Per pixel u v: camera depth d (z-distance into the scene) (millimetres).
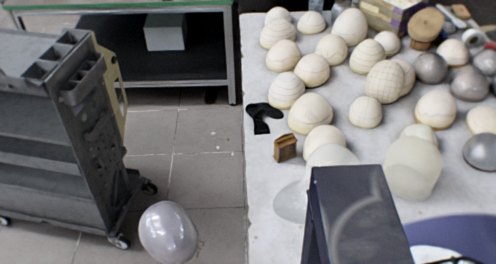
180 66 2960
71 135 1696
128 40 3225
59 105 1595
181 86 3190
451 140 1709
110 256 2174
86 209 2007
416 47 2169
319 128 1637
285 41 2077
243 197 2424
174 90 3156
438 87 1957
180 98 3086
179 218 1356
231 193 2447
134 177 2387
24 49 1767
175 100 3071
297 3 3189
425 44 2145
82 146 1790
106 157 1999
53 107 1894
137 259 2158
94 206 1974
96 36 3279
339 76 2037
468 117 1773
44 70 1620
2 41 1818
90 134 1779
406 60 2119
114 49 3139
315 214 483
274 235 1413
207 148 2713
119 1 2497
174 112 2975
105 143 1972
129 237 2253
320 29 2322
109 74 1913
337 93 1945
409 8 2164
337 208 457
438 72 1939
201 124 2878
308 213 536
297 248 1376
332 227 439
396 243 424
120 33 3302
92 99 1813
